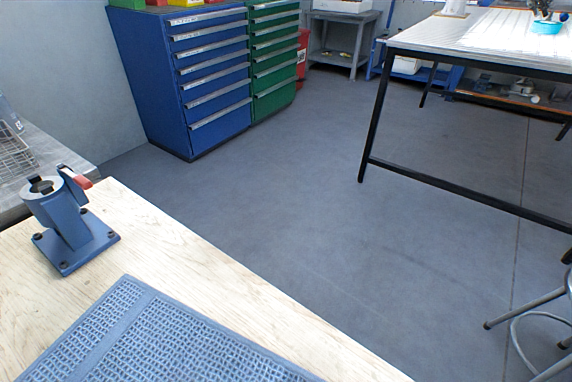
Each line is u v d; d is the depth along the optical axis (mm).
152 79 1932
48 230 513
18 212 590
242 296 428
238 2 1994
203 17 1740
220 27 1870
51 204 419
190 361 357
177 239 513
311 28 3713
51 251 477
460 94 2767
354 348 372
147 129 2352
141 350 367
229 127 2367
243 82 2246
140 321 395
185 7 1774
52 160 709
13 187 627
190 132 2047
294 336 383
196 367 352
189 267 467
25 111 1727
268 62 2457
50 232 510
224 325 394
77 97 1923
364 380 344
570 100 2851
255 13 2121
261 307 415
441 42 1419
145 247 499
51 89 1790
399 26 3528
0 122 763
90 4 1787
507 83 3187
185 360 358
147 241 510
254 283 445
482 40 1450
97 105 2044
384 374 349
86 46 1854
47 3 1624
